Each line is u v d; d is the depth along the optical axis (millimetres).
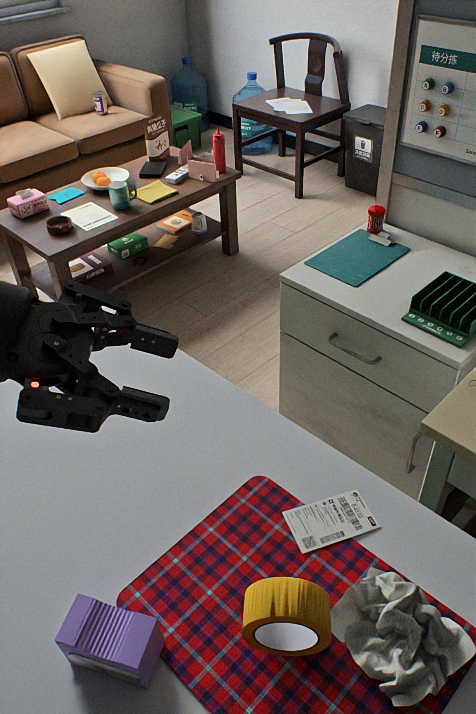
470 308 1299
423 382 1280
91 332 459
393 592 753
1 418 1093
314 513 907
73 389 441
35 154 2914
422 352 1244
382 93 3269
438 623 725
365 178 3320
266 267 2793
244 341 2366
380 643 737
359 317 1326
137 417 436
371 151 3192
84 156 3178
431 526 885
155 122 2661
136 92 3303
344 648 749
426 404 1306
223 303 2576
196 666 738
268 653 748
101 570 848
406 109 1424
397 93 1427
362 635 759
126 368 1191
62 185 3121
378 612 755
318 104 3284
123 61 3878
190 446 1025
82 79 3275
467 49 1251
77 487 964
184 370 1180
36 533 899
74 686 726
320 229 3063
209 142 4087
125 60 3885
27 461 1010
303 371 1583
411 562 841
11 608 807
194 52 4176
